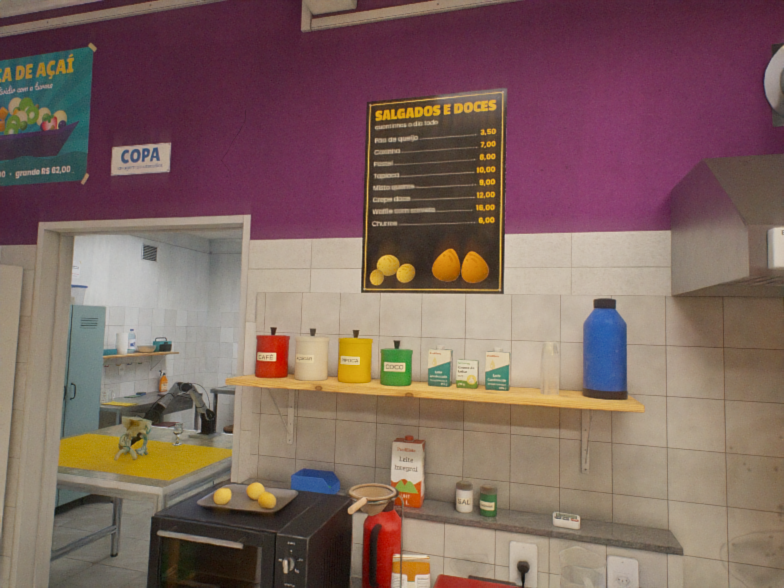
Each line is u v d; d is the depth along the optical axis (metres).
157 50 2.105
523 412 1.597
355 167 1.825
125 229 2.155
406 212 1.755
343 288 1.801
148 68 2.111
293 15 1.941
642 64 1.586
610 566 1.372
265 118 1.942
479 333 1.653
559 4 1.669
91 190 2.147
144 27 2.132
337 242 1.820
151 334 5.770
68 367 4.324
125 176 2.104
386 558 1.402
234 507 1.329
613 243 1.567
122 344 5.117
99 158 2.148
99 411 5.093
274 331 1.717
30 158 2.251
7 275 2.110
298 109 1.906
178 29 2.084
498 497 1.600
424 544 1.519
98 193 2.136
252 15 1.991
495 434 1.616
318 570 1.252
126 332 5.417
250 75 1.974
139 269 5.591
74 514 4.325
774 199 1.037
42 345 2.201
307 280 1.841
